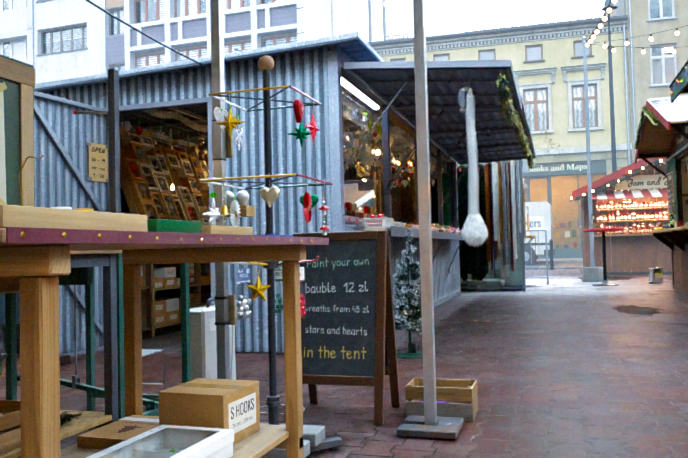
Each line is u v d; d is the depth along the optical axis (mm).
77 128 5237
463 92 4877
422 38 2860
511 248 11433
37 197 4858
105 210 5492
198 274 7102
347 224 5229
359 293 3104
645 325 6294
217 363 3101
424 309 2829
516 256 11251
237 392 1834
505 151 10001
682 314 7183
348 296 3116
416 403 3053
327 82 5053
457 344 5360
